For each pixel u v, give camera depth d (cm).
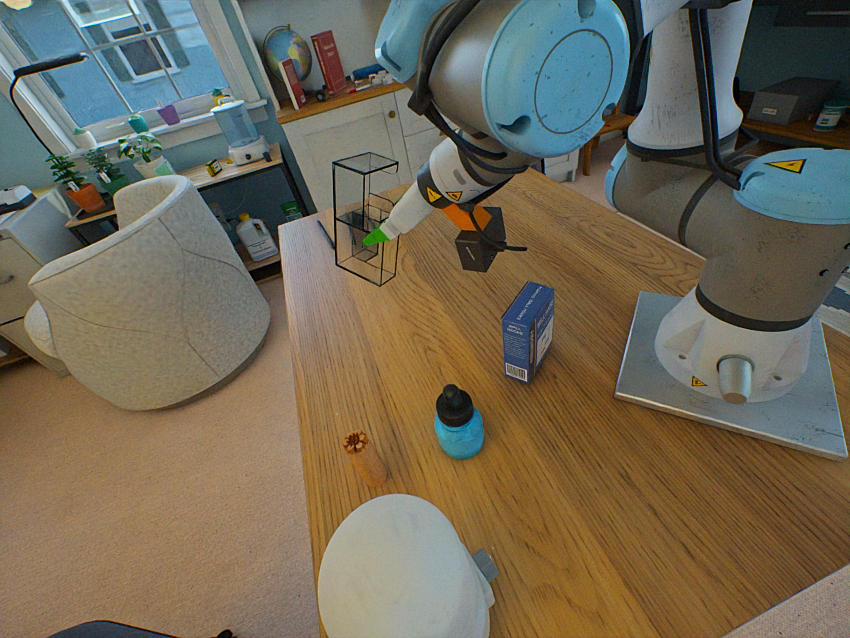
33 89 170.3
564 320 50.4
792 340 32.9
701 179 32.7
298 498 118.3
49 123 173.9
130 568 111.9
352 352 53.5
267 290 212.6
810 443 32.7
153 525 120.6
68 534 123.8
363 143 183.7
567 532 32.2
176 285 129.4
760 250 28.8
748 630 78.6
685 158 33.1
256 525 114.4
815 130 186.9
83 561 116.1
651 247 58.4
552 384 43.4
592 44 14.9
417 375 48.1
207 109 195.9
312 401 48.2
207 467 133.0
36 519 130.3
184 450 140.4
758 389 34.9
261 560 106.7
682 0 17.5
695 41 27.1
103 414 162.8
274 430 139.5
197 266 135.2
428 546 18.1
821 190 25.0
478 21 17.4
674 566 29.2
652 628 26.8
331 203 196.1
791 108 191.5
